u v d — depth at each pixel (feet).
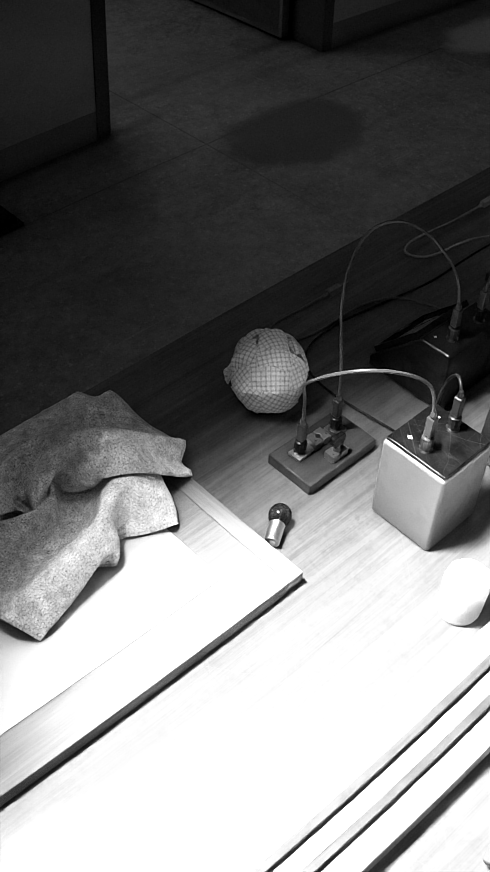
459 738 2.706
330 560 3.218
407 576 3.179
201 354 3.881
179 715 2.824
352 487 3.433
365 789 2.600
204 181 9.592
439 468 3.035
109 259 8.690
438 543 3.273
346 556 3.230
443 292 4.191
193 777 2.692
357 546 3.259
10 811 2.601
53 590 2.924
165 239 8.911
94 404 3.517
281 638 3.012
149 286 8.438
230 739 2.775
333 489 3.425
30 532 3.101
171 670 2.866
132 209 9.234
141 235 8.947
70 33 9.119
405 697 2.877
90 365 7.746
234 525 3.240
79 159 9.844
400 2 12.183
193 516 3.262
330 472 3.421
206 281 8.501
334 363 3.864
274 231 9.035
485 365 3.758
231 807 2.633
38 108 9.370
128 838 2.562
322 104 10.749
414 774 2.610
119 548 3.078
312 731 2.797
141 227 9.034
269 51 11.672
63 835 2.560
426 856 2.539
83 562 2.967
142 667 2.870
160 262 8.673
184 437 3.576
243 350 3.529
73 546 2.986
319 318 4.048
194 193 9.441
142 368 3.819
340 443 3.422
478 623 3.059
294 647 2.990
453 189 4.757
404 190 9.585
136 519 3.182
